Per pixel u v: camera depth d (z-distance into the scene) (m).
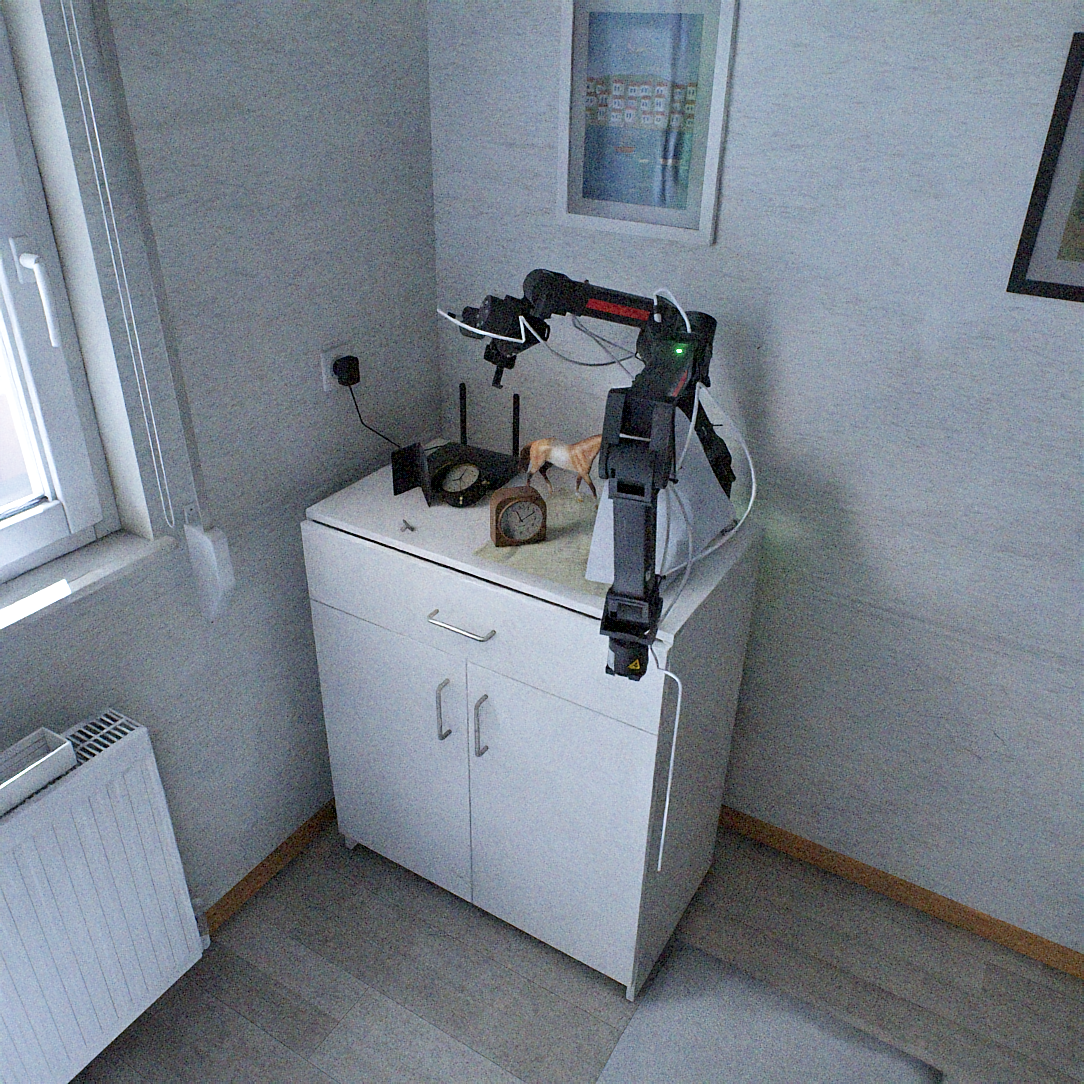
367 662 1.908
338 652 1.946
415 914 2.135
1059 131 1.404
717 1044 1.870
